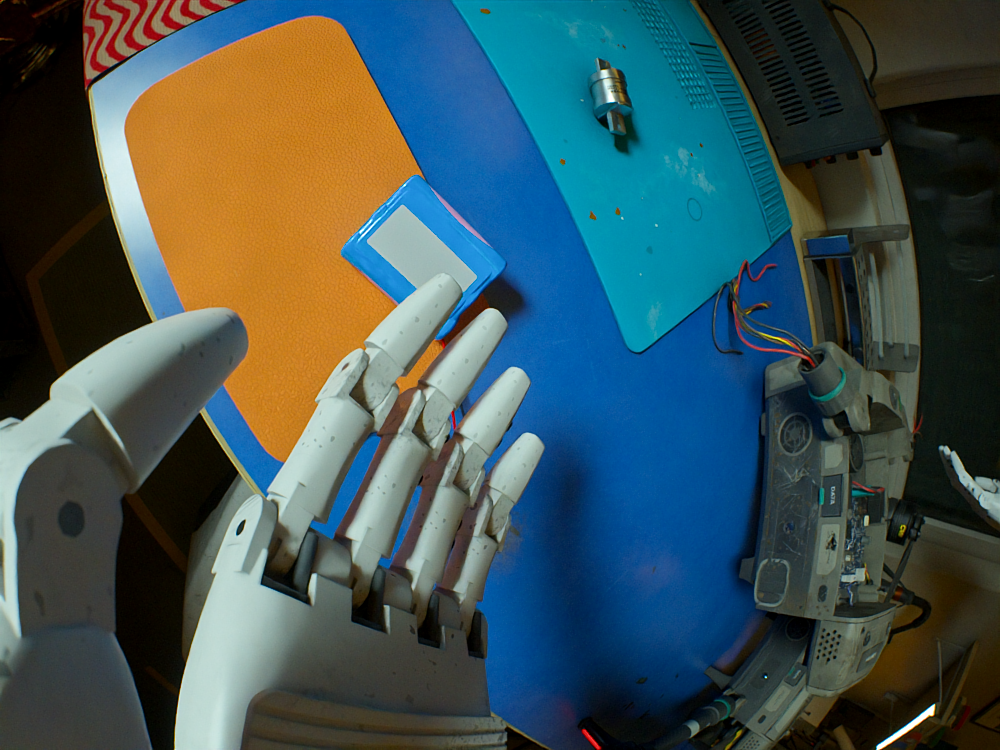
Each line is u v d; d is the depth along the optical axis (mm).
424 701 61
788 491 275
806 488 256
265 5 134
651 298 270
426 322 97
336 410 80
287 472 70
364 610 75
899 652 490
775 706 305
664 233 270
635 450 283
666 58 263
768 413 330
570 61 222
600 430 266
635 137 251
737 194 312
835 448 238
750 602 447
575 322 247
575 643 289
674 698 408
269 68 145
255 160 154
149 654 666
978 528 321
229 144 146
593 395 260
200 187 144
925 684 363
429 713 60
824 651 170
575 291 245
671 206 272
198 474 757
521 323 231
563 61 219
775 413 319
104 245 581
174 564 729
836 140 268
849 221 405
